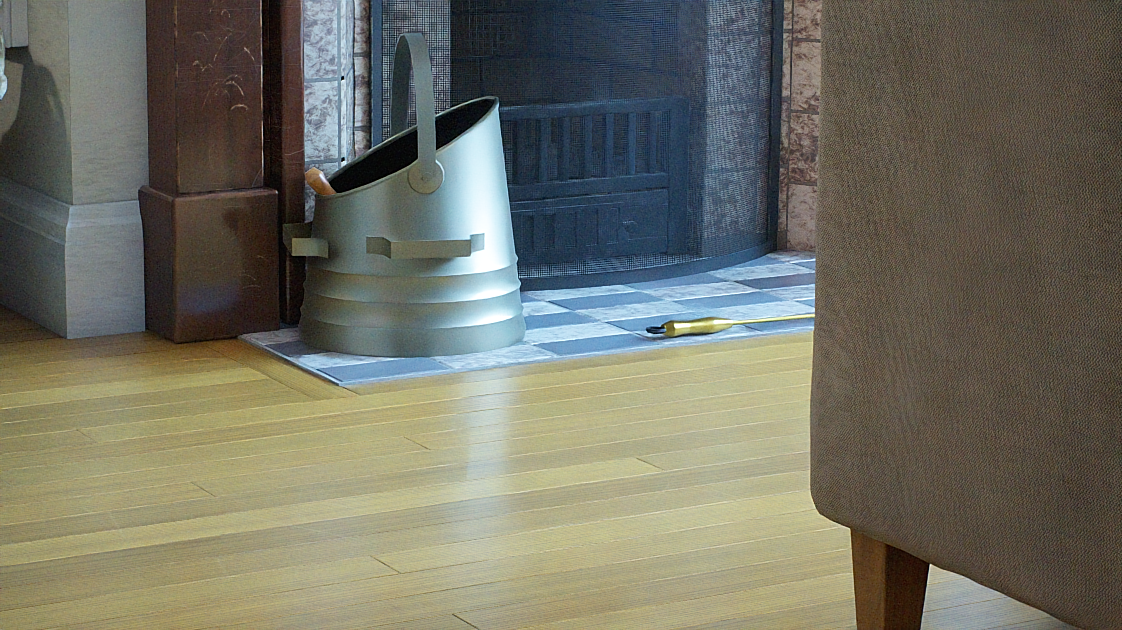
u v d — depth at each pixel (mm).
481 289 3640
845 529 2901
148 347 3675
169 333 3700
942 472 2270
